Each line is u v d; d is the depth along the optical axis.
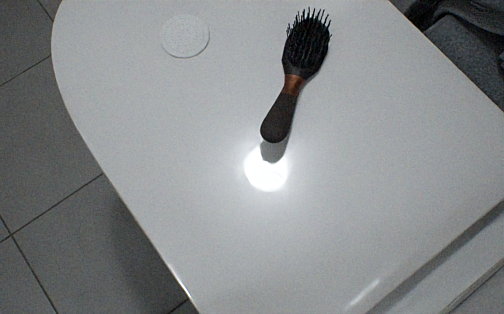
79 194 0.973
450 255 0.513
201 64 0.543
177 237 0.480
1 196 0.974
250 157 0.505
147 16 0.566
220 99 0.528
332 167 0.500
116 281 0.916
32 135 1.017
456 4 0.669
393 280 0.462
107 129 0.520
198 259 0.472
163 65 0.544
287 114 0.490
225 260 0.471
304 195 0.490
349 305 0.455
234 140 0.512
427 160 0.500
